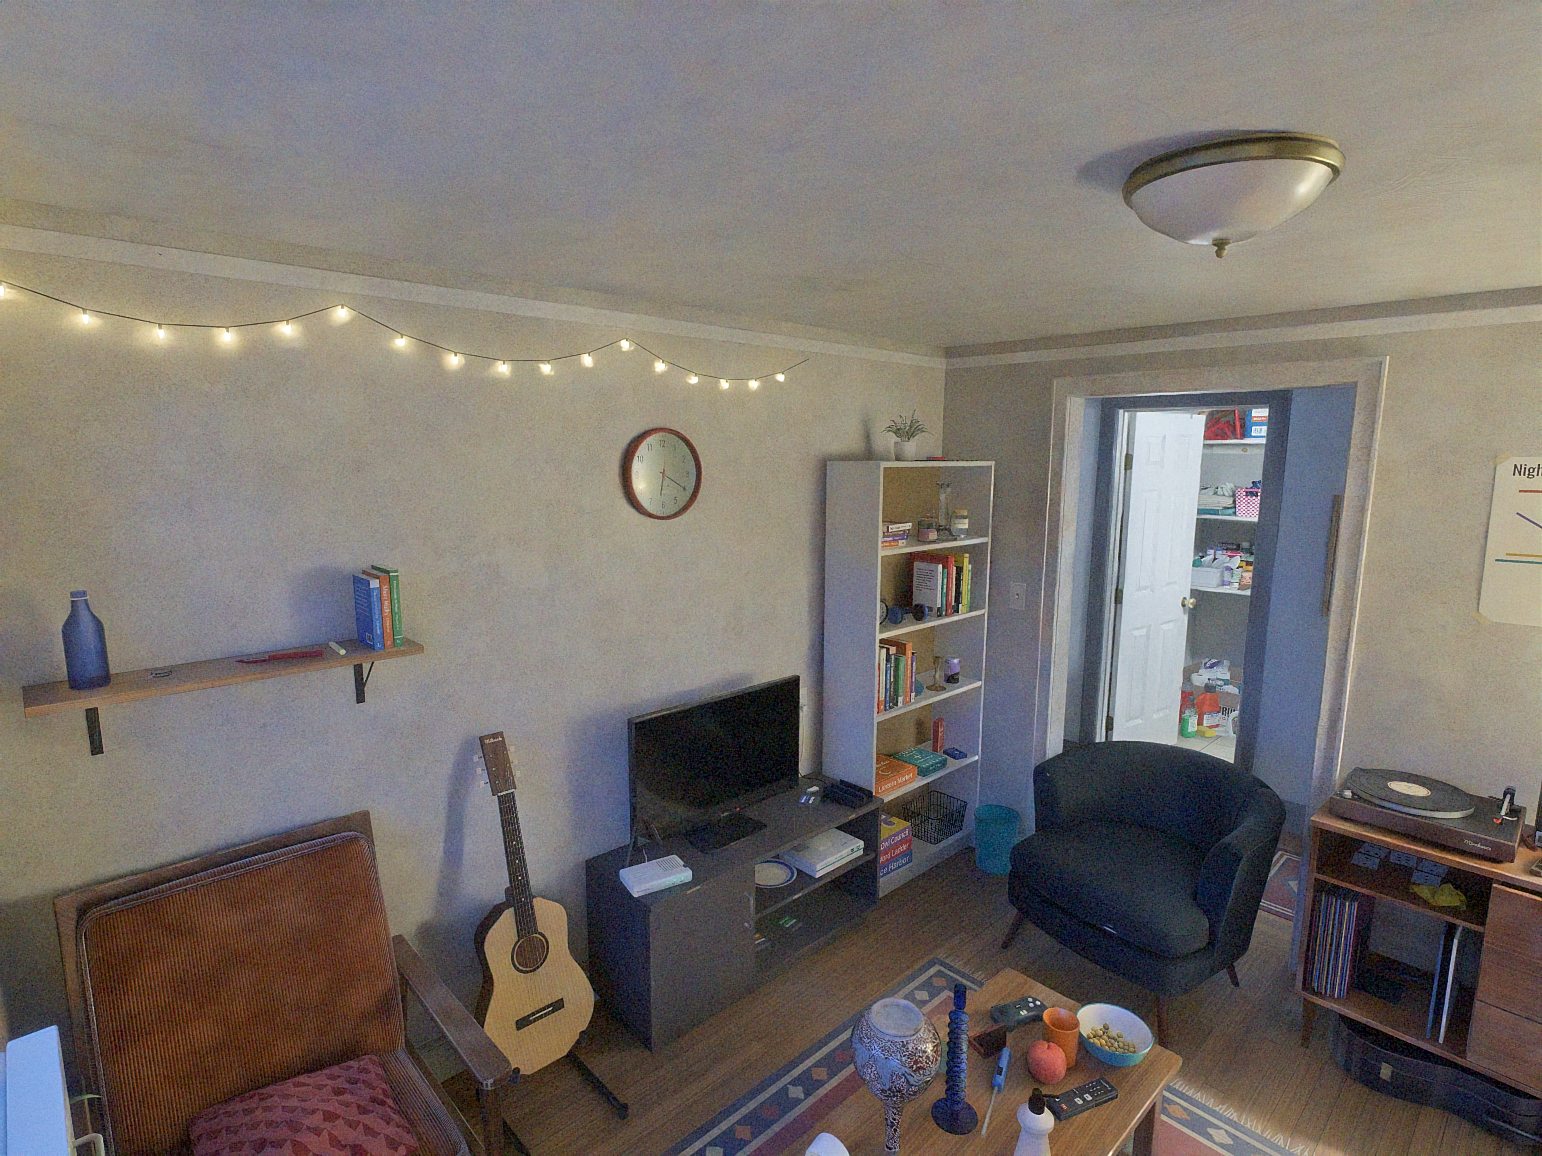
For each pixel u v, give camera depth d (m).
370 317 1.978
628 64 0.978
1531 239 1.745
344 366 1.951
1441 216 1.580
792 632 3.147
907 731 3.704
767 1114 2.216
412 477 2.090
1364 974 2.517
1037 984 2.117
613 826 2.662
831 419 3.159
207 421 1.776
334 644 1.930
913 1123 1.677
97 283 1.624
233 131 1.194
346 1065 1.770
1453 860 2.130
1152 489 4.532
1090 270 2.070
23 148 1.268
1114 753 3.092
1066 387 3.221
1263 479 3.819
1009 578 3.509
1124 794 3.061
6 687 1.600
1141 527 4.531
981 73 0.995
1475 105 1.077
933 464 3.165
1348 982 2.416
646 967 2.359
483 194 1.483
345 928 1.864
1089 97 1.061
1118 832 2.932
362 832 2.019
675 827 2.589
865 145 1.233
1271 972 2.844
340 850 1.889
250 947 1.743
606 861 2.557
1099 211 1.562
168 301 1.705
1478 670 2.401
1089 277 2.153
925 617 3.264
